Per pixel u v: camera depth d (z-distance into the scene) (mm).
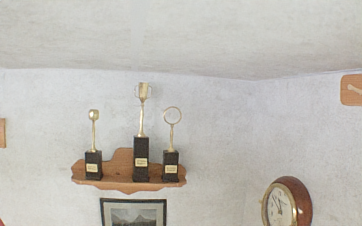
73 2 245
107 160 930
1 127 781
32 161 846
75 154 895
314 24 273
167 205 1004
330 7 210
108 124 923
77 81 880
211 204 1055
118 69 886
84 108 894
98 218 932
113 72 914
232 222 1091
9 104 803
